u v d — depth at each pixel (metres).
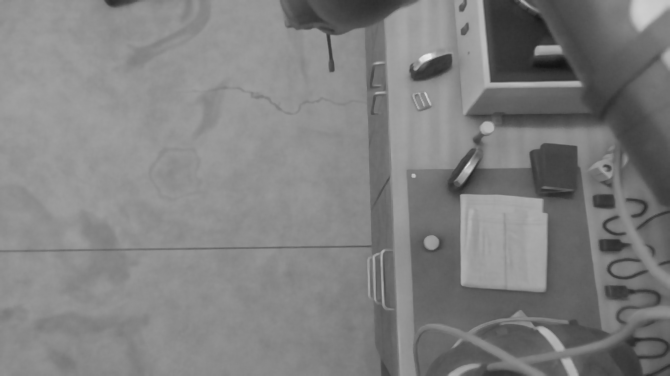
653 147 0.273
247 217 1.900
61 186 1.940
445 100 1.042
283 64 2.042
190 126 1.988
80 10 2.115
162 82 2.033
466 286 0.943
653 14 0.262
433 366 0.601
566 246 0.966
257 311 1.820
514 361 0.328
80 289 1.849
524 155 1.012
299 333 1.800
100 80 2.040
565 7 0.301
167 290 1.843
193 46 2.068
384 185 1.301
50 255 1.879
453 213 0.984
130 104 2.013
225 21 2.092
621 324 0.934
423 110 1.038
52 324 1.822
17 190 1.939
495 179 0.998
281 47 2.060
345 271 1.848
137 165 1.954
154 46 2.071
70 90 2.032
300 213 1.900
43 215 1.915
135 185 1.936
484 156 1.013
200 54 2.059
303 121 1.985
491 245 0.959
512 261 0.950
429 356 0.924
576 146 0.962
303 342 1.793
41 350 1.801
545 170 0.952
